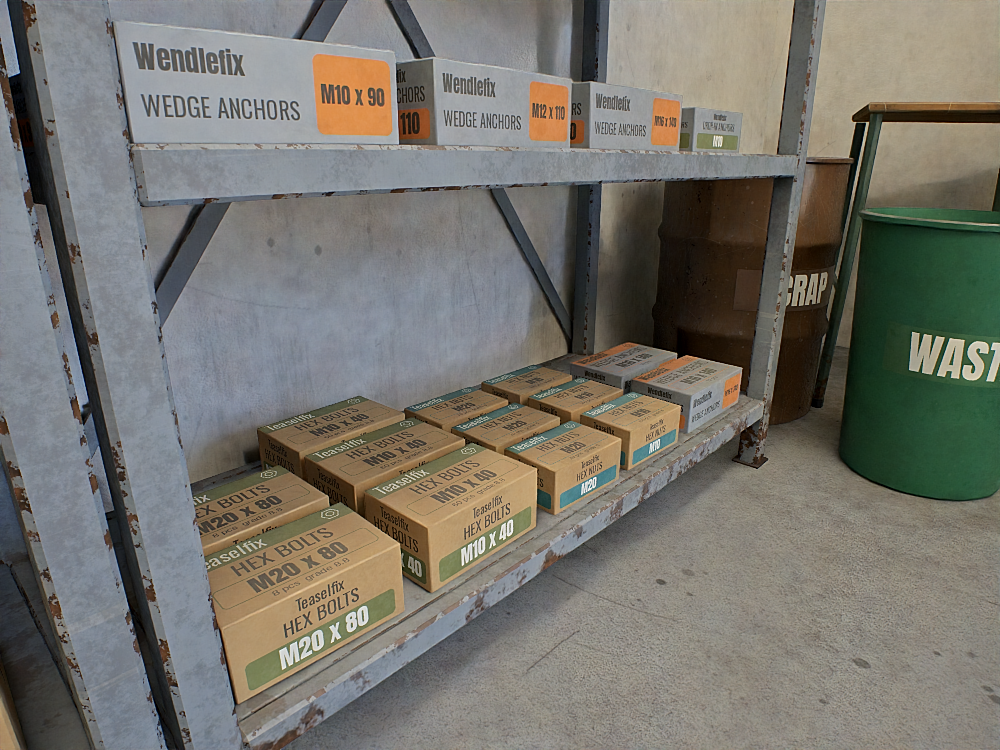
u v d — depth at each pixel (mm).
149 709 365
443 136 460
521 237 1106
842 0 1547
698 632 691
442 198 970
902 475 968
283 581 475
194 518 363
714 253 1151
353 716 585
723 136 777
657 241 1463
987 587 756
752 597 747
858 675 628
